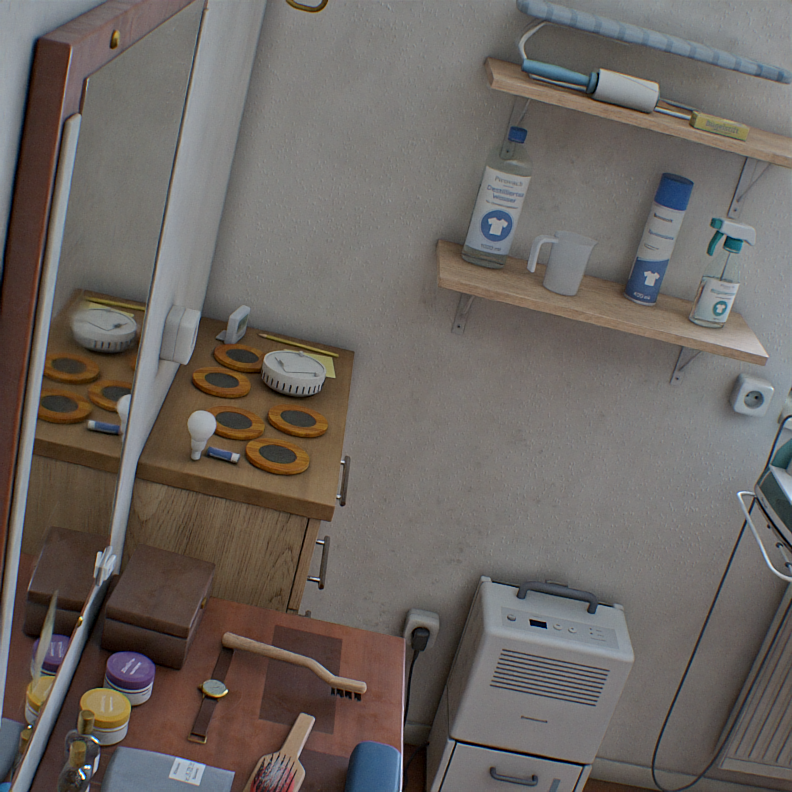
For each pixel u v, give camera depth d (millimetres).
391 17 2226
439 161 2329
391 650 1868
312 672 1775
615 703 2529
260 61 2262
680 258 2392
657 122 2071
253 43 2168
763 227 2363
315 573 2685
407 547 2655
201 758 1559
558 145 2312
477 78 2266
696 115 2085
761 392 2452
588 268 2405
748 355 2231
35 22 739
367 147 2322
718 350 2229
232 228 2388
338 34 2240
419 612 2705
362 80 2272
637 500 2600
